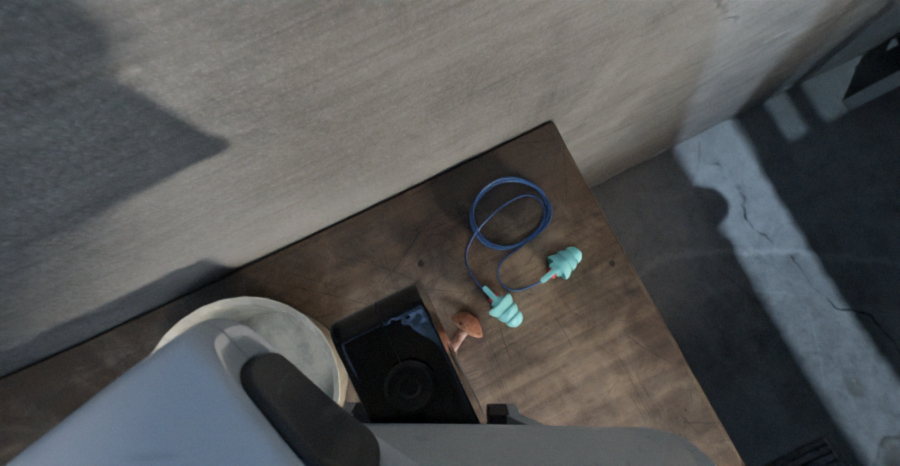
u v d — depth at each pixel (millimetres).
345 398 555
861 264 1452
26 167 258
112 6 194
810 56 1107
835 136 1503
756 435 1384
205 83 255
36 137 242
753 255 1452
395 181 544
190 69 241
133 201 331
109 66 219
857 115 1512
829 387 1404
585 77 521
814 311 1432
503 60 390
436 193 588
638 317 571
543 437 200
